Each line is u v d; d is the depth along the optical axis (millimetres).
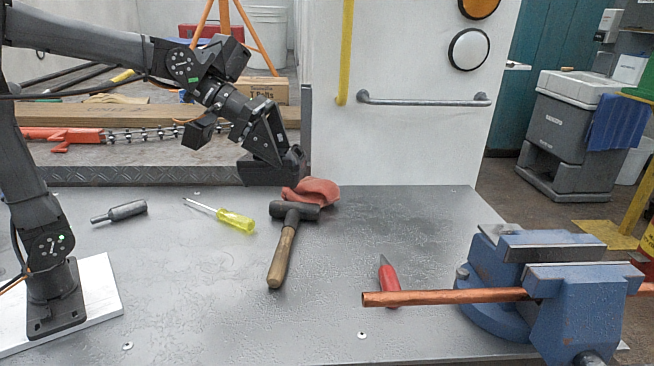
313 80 943
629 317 1758
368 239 843
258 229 862
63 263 605
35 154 1050
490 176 3161
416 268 757
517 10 910
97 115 1273
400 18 895
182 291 673
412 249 815
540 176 3026
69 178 1008
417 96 986
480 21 914
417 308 658
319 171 1061
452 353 576
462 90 989
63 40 491
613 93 2405
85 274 681
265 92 1506
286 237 782
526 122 3378
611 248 2256
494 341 599
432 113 1011
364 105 984
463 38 912
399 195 1042
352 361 556
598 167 2664
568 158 2632
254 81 1538
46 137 1128
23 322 578
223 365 542
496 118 3351
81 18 2328
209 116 678
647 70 2090
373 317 635
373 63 937
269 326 609
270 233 850
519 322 597
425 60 945
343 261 768
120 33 533
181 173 1030
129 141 1158
